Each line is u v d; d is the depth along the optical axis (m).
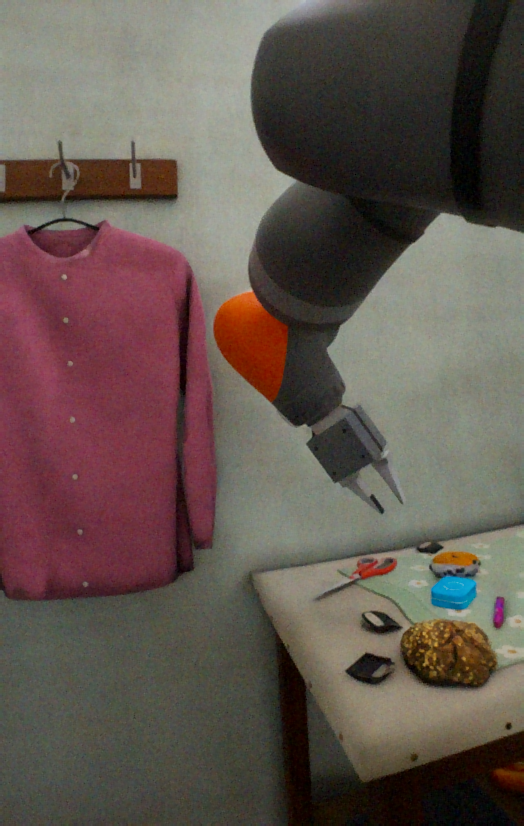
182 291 0.794
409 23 0.178
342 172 0.240
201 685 0.862
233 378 0.879
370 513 0.943
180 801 0.850
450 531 0.988
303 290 0.428
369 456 0.617
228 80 0.876
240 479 0.881
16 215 0.786
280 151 0.262
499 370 1.020
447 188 0.209
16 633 0.783
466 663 0.455
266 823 0.891
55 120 0.800
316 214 0.391
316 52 0.208
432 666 0.462
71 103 0.806
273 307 0.471
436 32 0.172
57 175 0.785
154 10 0.841
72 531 0.754
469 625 0.520
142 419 0.775
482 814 0.739
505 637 0.532
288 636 0.617
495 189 0.193
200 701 0.861
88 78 0.813
